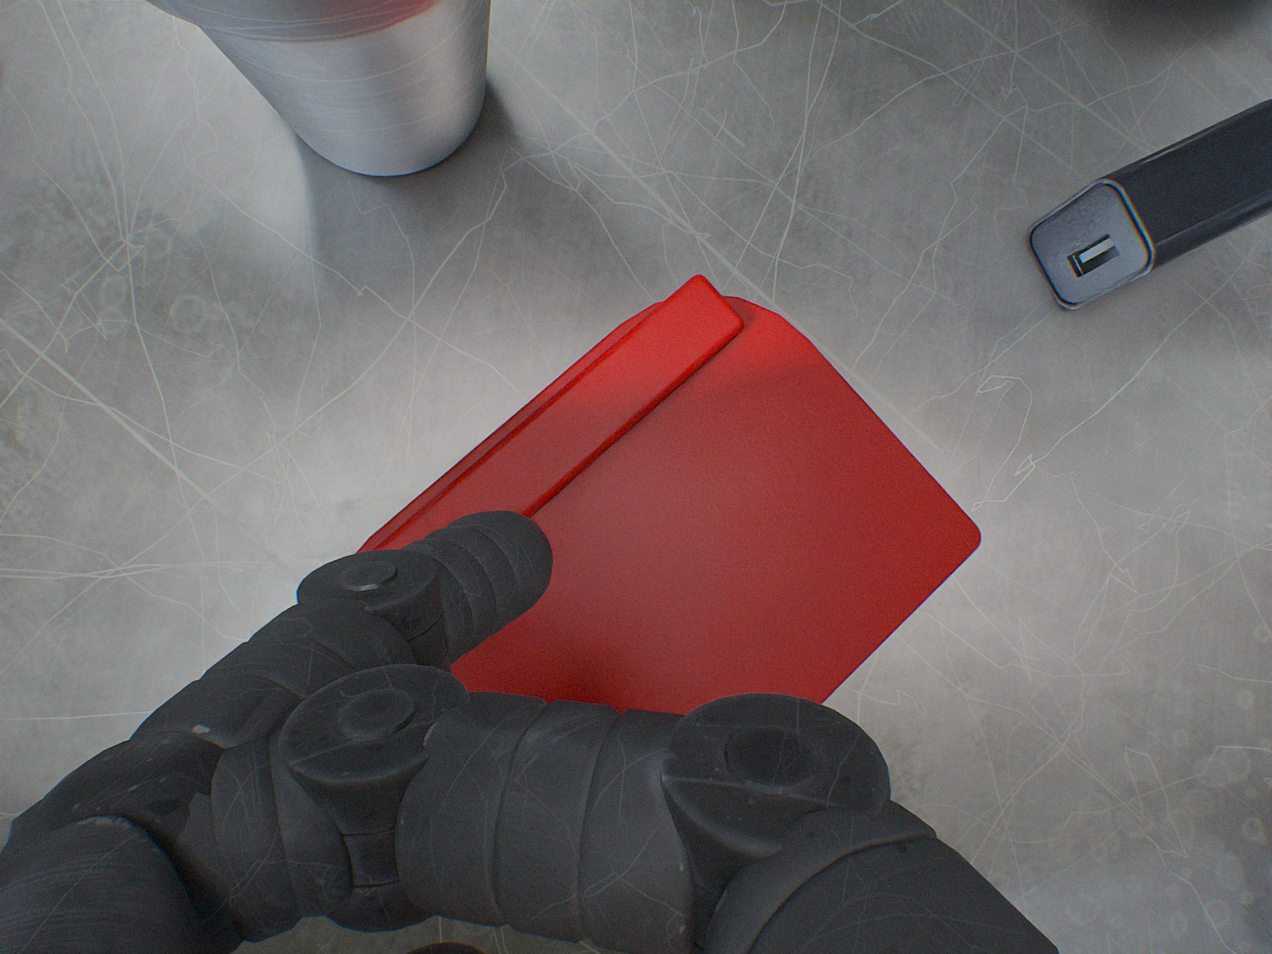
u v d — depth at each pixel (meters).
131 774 0.061
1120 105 0.194
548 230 0.176
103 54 0.170
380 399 0.168
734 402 0.171
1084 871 0.172
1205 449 0.186
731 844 0.053
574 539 0.164
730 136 0.183
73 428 0.161
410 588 0.090
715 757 0.061
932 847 0.052
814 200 0.183
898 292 0.183
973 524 0.174
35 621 0.156
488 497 0.159
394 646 0.085
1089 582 0.179
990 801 0.171
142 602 0.158
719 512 0.168
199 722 0.067
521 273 0.174
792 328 0.174
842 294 0.181
